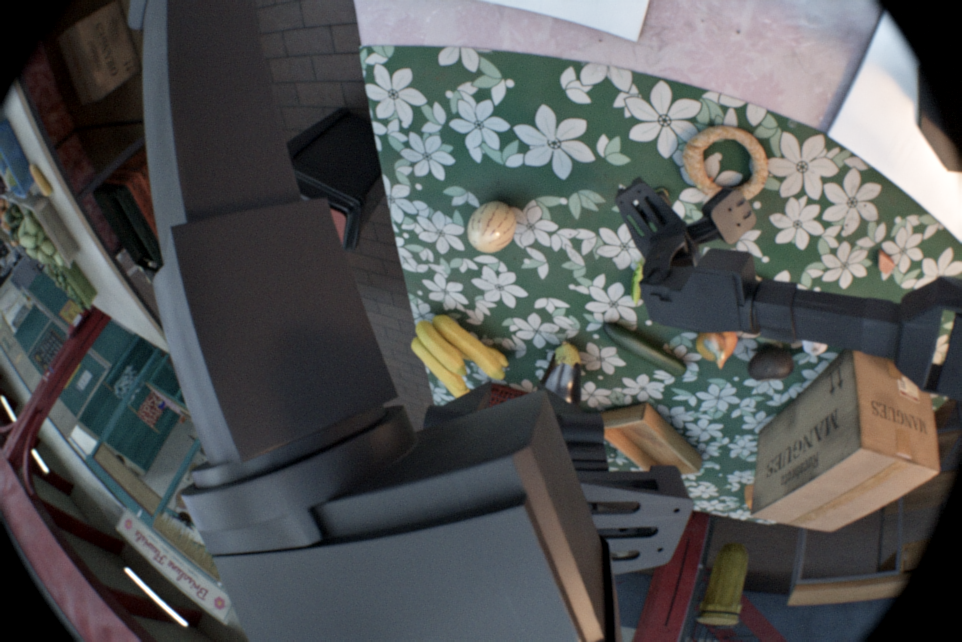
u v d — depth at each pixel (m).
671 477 0.172
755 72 0.413
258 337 0.058
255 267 0.060
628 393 1.004
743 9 0.361
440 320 0.998
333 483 0.058
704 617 2.781
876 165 0.392
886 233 0.454
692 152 0.522
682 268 0.395
